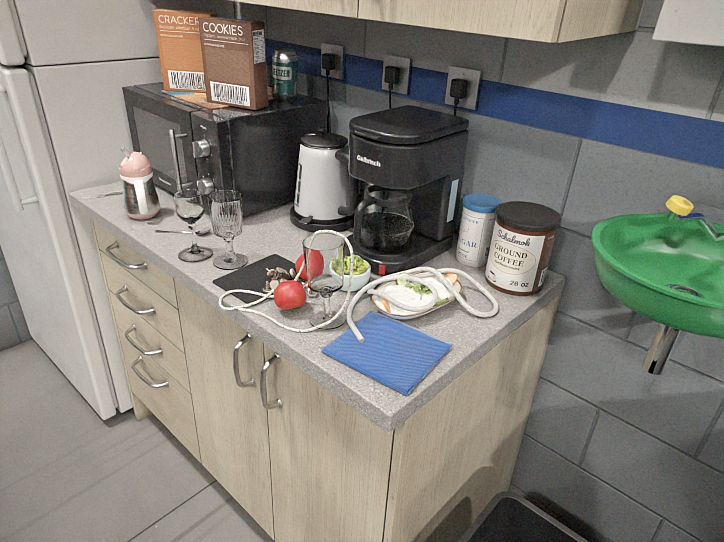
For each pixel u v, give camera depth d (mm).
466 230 1203
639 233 929
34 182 1486
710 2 757
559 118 1105
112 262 1576
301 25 1521
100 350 1805
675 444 1177
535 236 1061
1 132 1536
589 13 795
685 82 936
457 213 1261
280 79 1390
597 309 1192
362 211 1123
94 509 1668
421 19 874
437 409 943
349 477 1046
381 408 829
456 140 1137
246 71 1284
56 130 1452
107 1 1428
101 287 1718
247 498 1471
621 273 762
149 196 1353
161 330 1490
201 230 1332
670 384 1138
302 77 1591
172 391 1602
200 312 1268
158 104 1386
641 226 925
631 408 1219
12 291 2239
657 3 926
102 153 1563
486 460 1293
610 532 1381
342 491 1084
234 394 1294
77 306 1683
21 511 1656
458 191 1225
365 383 876
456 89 1207
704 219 848
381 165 1069
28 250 1811
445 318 1049
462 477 1202
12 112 1400
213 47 1292
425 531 1149
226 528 1628
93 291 1703
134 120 1513
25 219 1695
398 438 889
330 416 1017
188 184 1394
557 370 1321
